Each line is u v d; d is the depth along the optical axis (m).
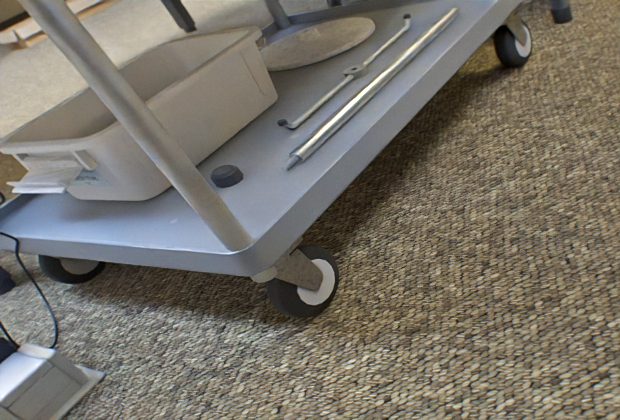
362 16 1.225
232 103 0.914
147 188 0.824
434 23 1.000
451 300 0.703
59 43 0.481
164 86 1.043
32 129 0.890
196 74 0.838
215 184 0.800
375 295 0.751
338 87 0.933
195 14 2.510
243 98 0.930
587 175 0.812
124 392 0.752
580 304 0.638
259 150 0.855
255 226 0.690
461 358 0.630
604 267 0.670
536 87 1.059
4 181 1.550
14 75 2.677
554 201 0.790
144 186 0.820
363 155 0.747
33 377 0.731
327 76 1.009
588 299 0.640
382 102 0.855
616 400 0.538
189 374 0.741
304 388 0.664
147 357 0.793
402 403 0.607
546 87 1.047
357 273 0.797
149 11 2.916
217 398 0.694
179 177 0.561
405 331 0.686
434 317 0.689
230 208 0.743
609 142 0.857
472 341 0.644
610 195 0.764
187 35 2.242
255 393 0.681
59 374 0.755
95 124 0.956
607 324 0.607
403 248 0.810
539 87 1.055
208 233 0.710
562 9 1.223
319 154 0.786
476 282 0.714
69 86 2.176
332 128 0.812
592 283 0.656
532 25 1.289
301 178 0.748
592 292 0.646
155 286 0.926
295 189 0.730
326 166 0.753
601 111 0.930
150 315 0.868
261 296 0.822
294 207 0.663
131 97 0.515
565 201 0.783
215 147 0.900
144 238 0.750
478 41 0.945
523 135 0.944
